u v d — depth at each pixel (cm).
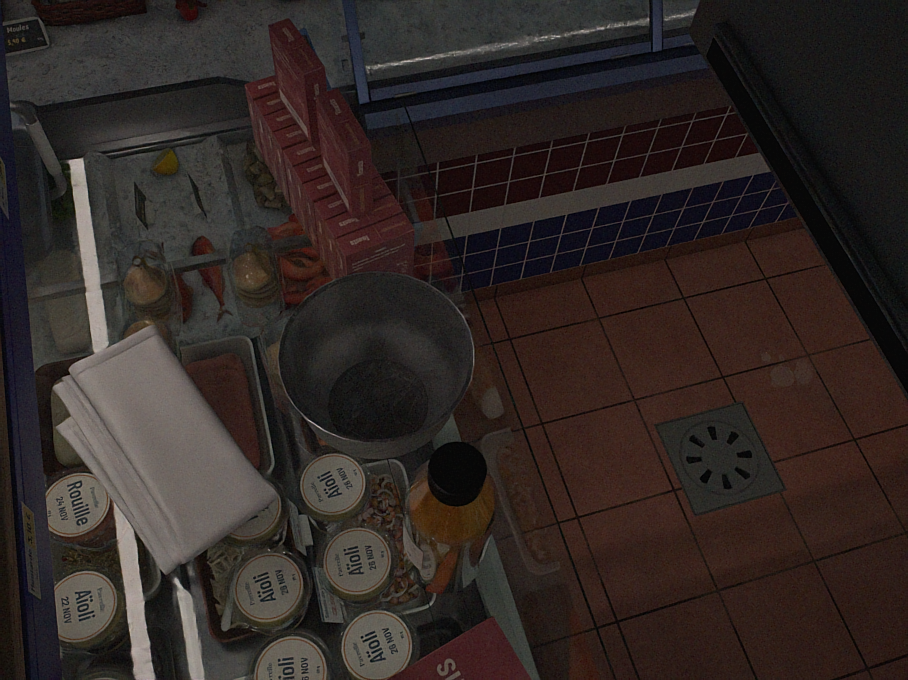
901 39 38.8
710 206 275.7
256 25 199.3
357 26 192.4
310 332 95.9
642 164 245.5
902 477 264.5
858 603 245.3
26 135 165.8
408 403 100.4
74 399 93.5
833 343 285.9
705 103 228.3
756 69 49.5
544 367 275.3
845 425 271.8
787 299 293.1
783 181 47.6
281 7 201.9
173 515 88.8
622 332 283.2
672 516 254.3
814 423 271.5
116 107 184.6
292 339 92.4
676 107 226.2
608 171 243.6
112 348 93.3
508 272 274.0
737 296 292.5
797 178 46.4
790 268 299.3
